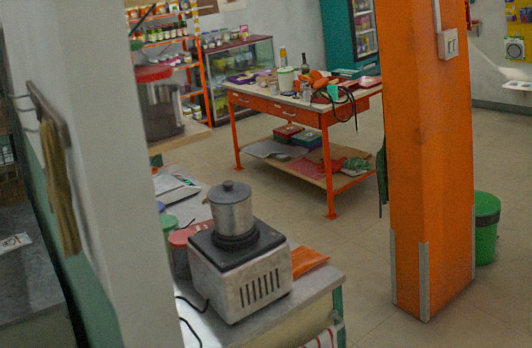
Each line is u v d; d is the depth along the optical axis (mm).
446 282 1882
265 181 3633
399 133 1859
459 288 1944
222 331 1042
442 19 1844
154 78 947
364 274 2244
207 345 1000
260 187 3537
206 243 1160
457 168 1907
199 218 1657
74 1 727
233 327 1051
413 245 1838
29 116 1575
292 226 2873
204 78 5187
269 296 1102
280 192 3394
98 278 847
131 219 760
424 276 1792
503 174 2948
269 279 1103
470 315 1793
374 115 4734
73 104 720
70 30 722
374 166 3131
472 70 4337
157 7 4969
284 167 3406
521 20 3712
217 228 1145
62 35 715
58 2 714
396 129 1872
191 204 1781
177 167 2192
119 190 752
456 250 1919
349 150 3450
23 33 1240
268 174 3759
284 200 3255
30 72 1241
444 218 1859
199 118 5169
